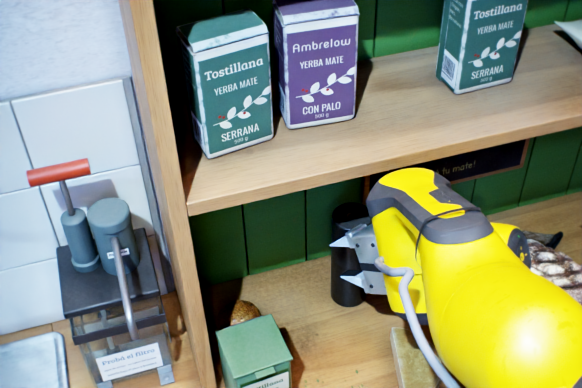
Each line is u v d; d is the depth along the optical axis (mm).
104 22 936
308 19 857
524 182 1394
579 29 1064
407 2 1042
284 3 877
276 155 924
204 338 1036
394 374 1162
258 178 892
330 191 1244
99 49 958
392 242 821
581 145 1375
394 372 1164
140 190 1120
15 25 901
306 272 1324
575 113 979
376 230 841
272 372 1005
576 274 1178
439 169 1281
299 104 933
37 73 952
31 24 907
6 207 1062
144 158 1088
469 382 550
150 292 1038
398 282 828
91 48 954
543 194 1436
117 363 1120
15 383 1157
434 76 1049
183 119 984
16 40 914
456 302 580
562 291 541
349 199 1272
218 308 1267
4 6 881
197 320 1005
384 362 1179
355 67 917
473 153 1282
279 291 1292
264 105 902
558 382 491
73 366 1183
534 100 1002
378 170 925
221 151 916
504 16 947
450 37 978
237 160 918
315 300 1276
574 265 1188
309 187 906
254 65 858
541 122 965
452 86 1008
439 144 934
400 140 942
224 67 840
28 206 1073
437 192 755
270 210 1229
